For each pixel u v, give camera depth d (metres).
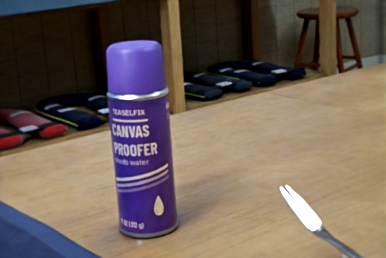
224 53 3.853
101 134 1.230
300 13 3.830
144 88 0.772
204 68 3.792
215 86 3.201
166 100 0.794
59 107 3.001
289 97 1.395
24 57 3.193
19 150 2.623
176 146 1.138
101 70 3.378
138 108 0.774
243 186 0.951
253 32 3.850
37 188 0.993
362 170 0.981
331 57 3.469
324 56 3.483
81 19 3.325
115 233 0.832
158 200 0.804
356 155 1.042
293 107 1.321
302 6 4.130
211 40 3.787
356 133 1.144
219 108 1.348
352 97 1.364
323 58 3.490
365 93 1.387
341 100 1.348
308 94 1.408
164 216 0.813
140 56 0.764
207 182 0.974
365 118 1.222
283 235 0.799
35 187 0.998
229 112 1.316
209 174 1.004
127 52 0.763
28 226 0.863
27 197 0.962
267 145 1.113
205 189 0.949
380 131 1.146
